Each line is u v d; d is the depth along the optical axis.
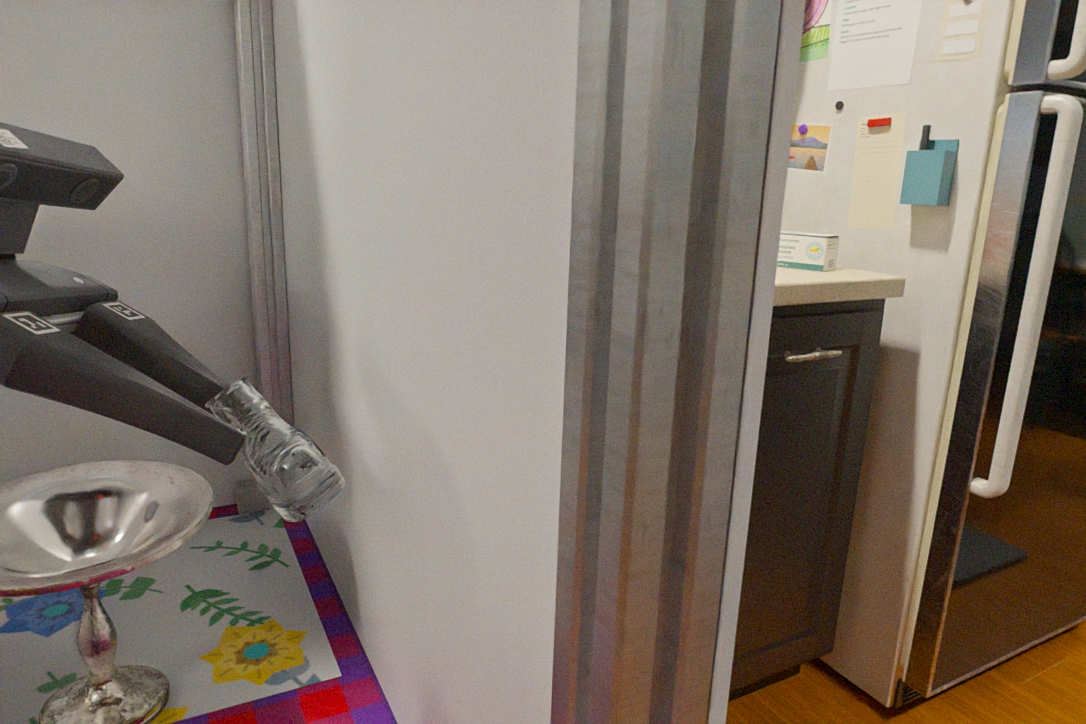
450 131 0.301
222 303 0.725
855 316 1.298
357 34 0.414
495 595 0.302
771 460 1.284
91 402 0.348
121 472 0.496
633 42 0.136
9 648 0.531
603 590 0.164
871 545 1.494
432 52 0.312
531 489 0.262
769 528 1.325
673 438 0.162
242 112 0.685
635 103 0.137
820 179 1.527
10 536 0.438
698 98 0.138
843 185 1.478
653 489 0.154
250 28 0.655
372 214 0.418
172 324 0.709
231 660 0.528
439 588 0.368
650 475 0.153
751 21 0.138
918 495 1.389
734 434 0.162
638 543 0.156
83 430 0.693
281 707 0.485
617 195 0.155
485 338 0.287
